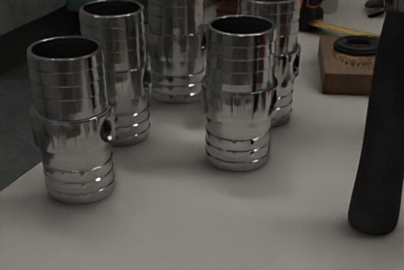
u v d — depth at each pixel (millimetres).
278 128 530
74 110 401
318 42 695
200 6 533
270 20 442
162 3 523
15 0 2676
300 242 402
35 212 431
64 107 399
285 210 432
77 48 420
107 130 426
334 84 580
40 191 453
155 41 540
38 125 410
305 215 427
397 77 352
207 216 426
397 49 345
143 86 492
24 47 2789
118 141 502
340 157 490
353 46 614
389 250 395
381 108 364
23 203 440
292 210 432
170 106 565
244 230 413
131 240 405
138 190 453
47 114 404
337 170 474
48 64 385
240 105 440
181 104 569
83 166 423
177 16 526
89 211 432
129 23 456
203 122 540
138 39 468
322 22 723
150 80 493
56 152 414
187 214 428
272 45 432
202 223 420
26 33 2779
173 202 440
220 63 432
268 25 443
